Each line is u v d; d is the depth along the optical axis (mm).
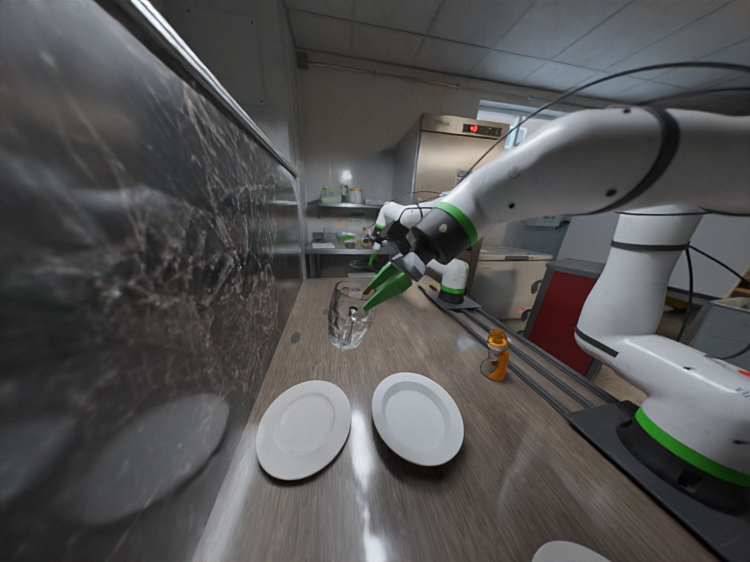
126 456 203
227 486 367
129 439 206
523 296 2225
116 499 193
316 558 295
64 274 160
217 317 368
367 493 366
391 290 300
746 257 1136
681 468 366
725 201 215
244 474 385
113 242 196
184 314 287
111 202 195
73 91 168
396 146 1977
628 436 436
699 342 901
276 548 302
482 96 2030
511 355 748
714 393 335
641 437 416
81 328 169
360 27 1474
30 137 143
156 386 239
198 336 315
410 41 1576
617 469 416
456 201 310
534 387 599
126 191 210
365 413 511
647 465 399
